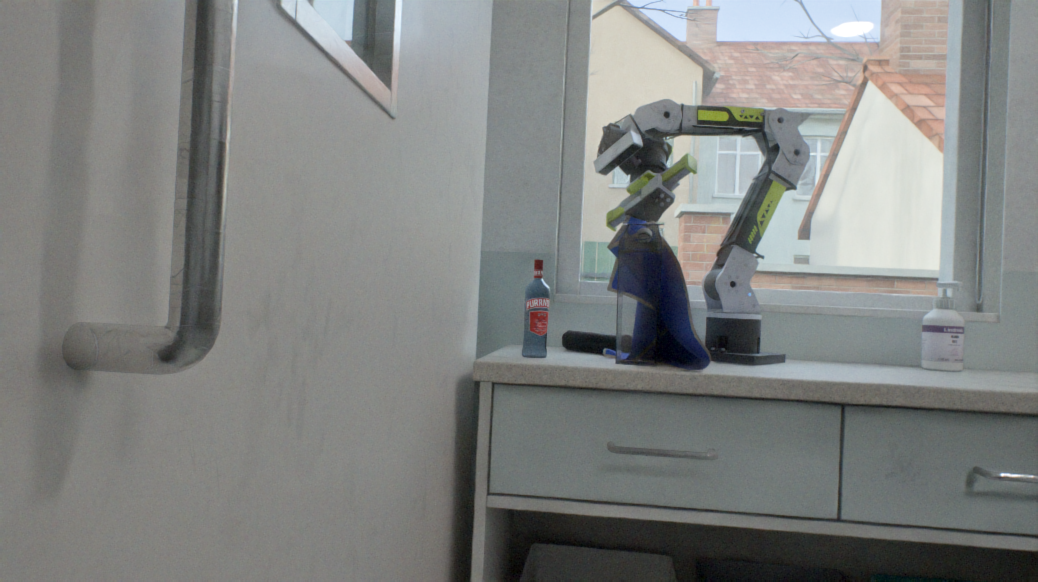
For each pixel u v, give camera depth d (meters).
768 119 1.231
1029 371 1.325
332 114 0.499
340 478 0.550
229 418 0.374
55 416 0.251
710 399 0.981
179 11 0.313
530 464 1.008
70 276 0.255
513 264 1.441
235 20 0.258
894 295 1.431
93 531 0.273
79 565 0.266
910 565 1.331
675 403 0.986
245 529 0.397
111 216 0.275
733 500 0.974
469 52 1.009
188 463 0.337
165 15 0.304
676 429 0.985
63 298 0.252
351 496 0.578
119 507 0.288
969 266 1.416
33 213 0.237
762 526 0.971
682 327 1.041
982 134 1.381
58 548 0.255
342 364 0.543
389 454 0.686
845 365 1.269
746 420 0.975
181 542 0.334
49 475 0.249
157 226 0.305
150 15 0.293
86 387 0.266
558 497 1.003
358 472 0.593
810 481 0.963
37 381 0.242
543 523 1.412
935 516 0.944
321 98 0.478
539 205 1.438
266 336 0.412
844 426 0.960
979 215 1.379
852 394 0.942
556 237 1.441
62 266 0.251
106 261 0.273
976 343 1.337
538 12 1.446
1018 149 1.335
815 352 1.370
